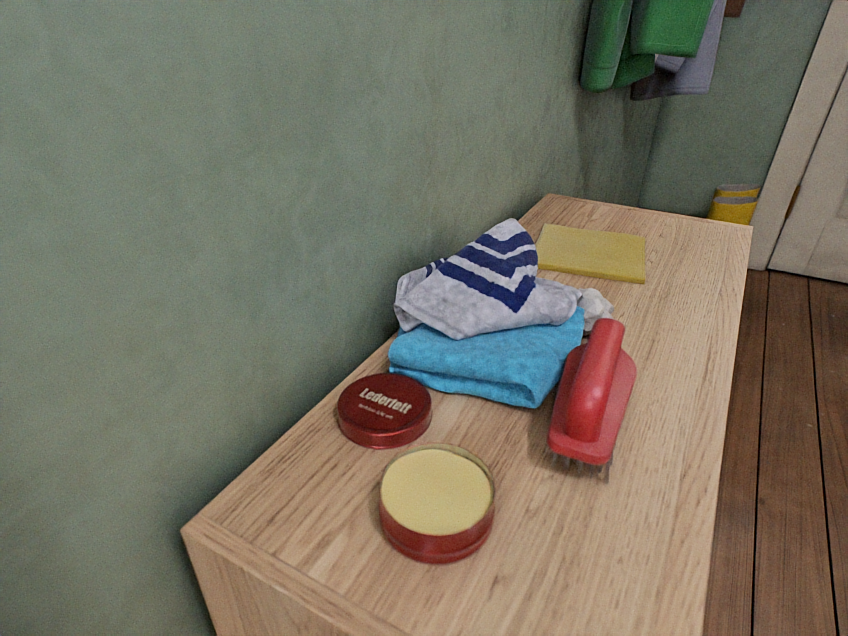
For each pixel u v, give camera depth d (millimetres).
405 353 511
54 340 292
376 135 499
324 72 417
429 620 333
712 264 745
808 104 1868
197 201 346
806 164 1958
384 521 376
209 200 354
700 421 483
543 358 496
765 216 2080
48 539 321
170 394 368
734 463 1318
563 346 528
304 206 437
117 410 336
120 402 336
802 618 1009
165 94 310
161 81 306
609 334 448
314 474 429
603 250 771
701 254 772
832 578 1080
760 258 2156
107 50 277
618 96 1380
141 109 300
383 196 536
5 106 247
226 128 351
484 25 631
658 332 603
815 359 1676
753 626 996
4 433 283
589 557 369
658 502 408
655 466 438
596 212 910
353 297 536
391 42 482
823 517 1193
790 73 1865
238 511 400
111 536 359
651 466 438
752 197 1796
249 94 360
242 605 397
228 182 364
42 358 289
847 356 1691
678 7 884
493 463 439
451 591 348
